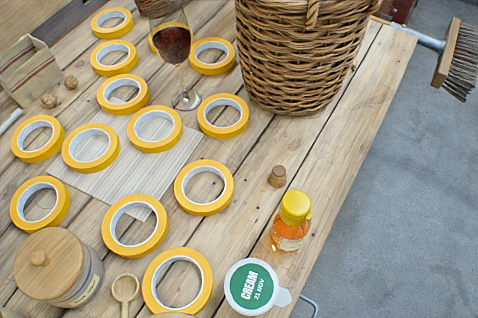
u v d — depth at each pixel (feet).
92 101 2.366
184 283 1.703
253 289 1.437
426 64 6.480
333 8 1.487
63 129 2.230
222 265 1.746
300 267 1.732
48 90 2.438
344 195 1.940
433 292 4.264
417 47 6.746
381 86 2.380
